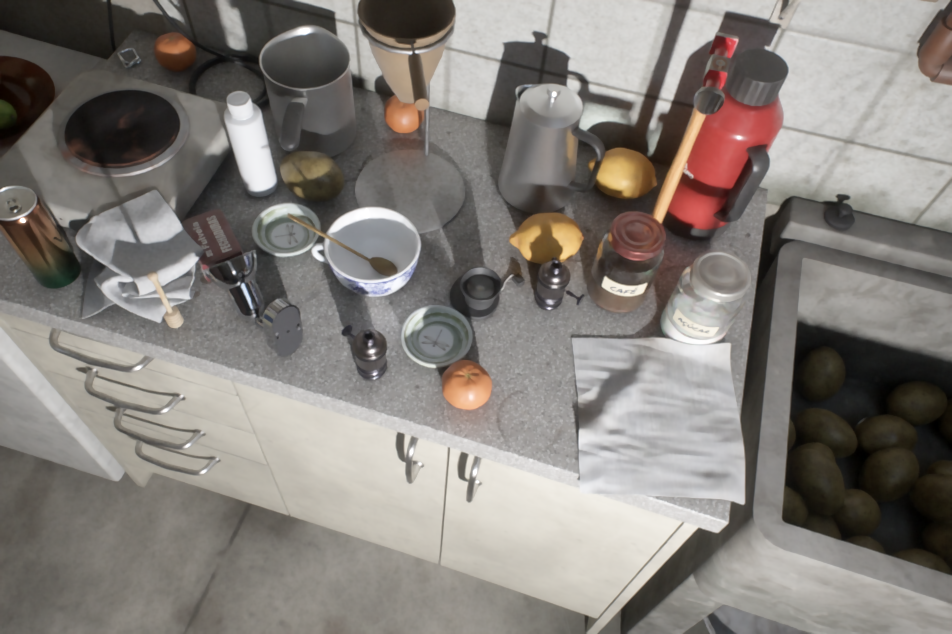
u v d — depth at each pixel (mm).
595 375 1010
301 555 1742
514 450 948
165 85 1273
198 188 1117
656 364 1023
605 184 1149
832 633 1130
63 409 1487
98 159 1086
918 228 1179
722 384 1012
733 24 1012
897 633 1043
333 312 1047
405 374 999
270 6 1219
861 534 1162
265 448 1331
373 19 946
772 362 1072
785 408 1033
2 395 1470
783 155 1152
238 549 1744
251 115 1042
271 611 1675
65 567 1708
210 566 1721
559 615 1698
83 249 1046
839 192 1177
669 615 1430
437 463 1151
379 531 1532
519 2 1079
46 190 1065
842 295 1215
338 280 1032
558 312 1065
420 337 1021
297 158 1107
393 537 1536
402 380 994
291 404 1135
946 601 907
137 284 985
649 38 1063
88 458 1667
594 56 1111
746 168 1020
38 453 1761
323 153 1191
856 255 1183
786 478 1216
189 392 1219
